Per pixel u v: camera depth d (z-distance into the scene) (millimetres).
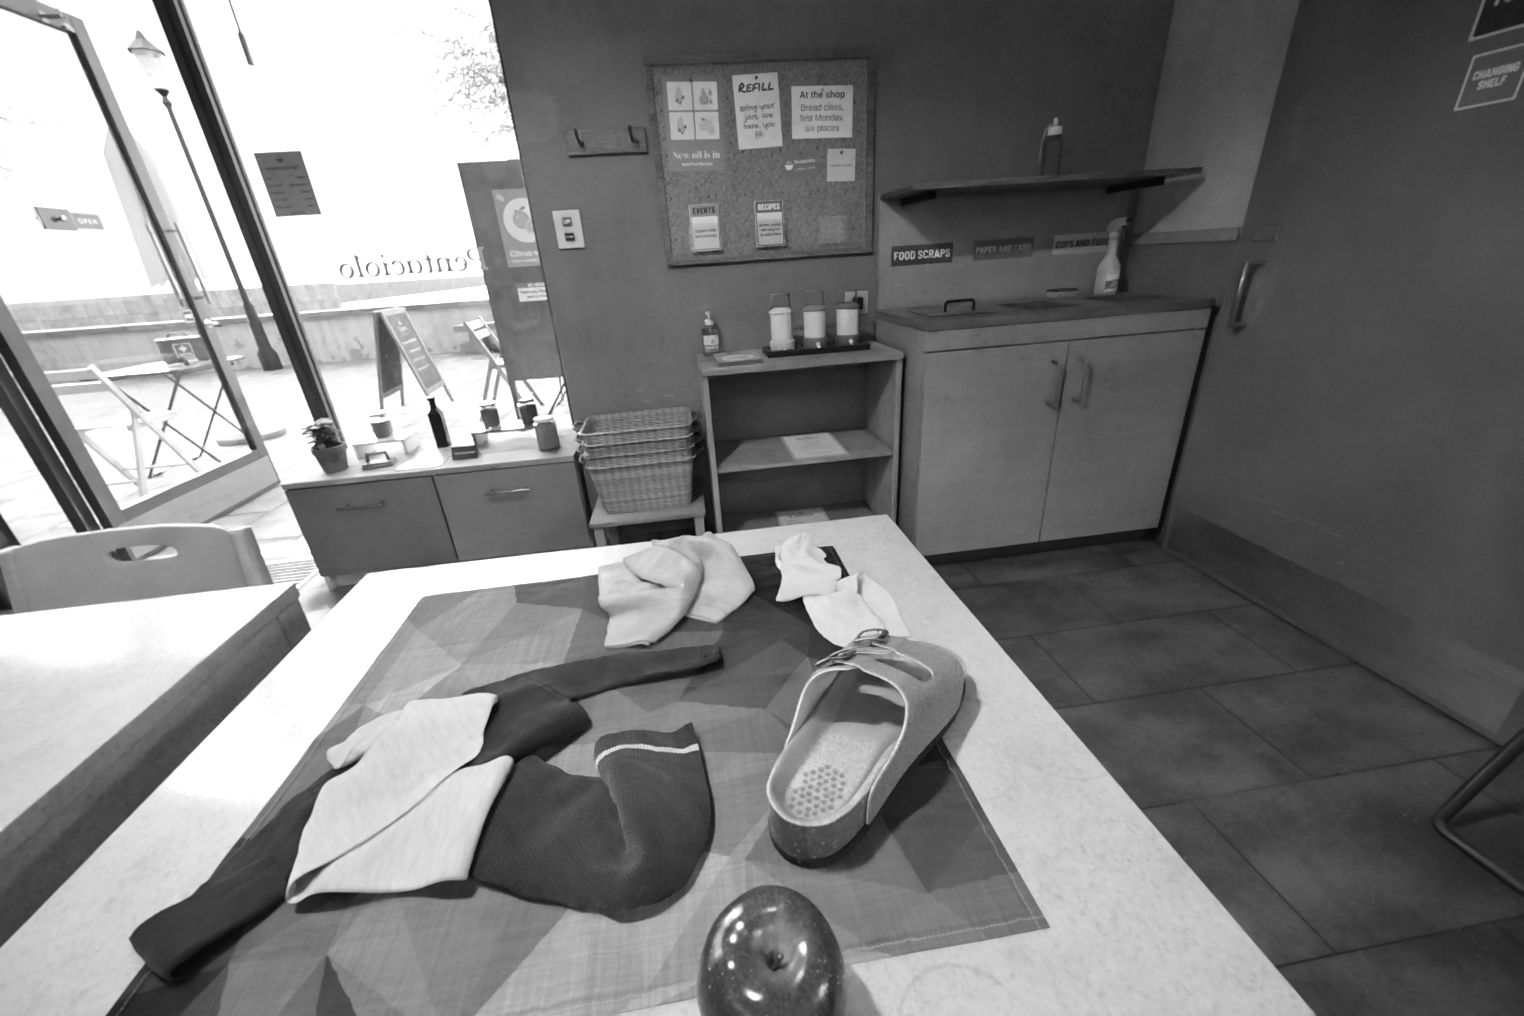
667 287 2090
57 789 512
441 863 395
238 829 456
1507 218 1196
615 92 1841
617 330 2125
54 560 978
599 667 603
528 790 447
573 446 2333
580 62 1799
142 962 369
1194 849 1135
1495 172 1205
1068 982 328
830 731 479
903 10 1856
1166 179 2056
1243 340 1786
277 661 792
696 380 2236
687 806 426
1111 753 1357
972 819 423
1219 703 1478
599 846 407
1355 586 1554
